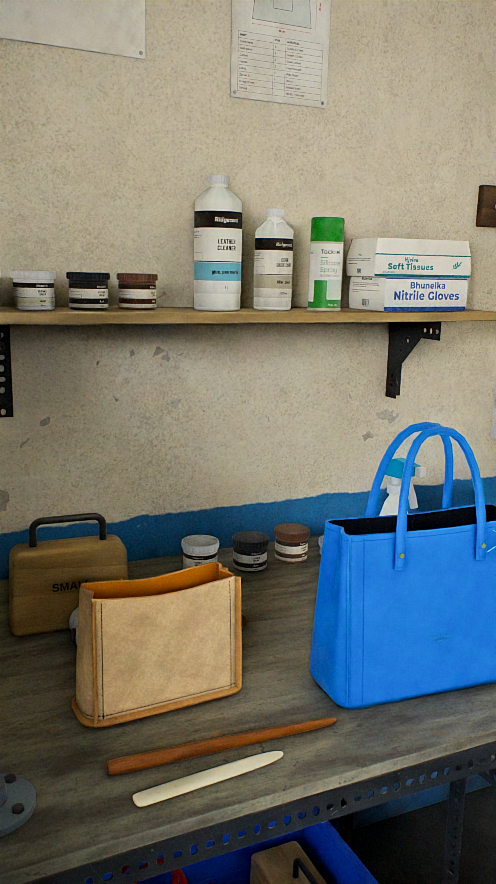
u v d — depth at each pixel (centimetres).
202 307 143.0
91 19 136.9
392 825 204.8
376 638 105.2
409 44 164.2
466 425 191.6
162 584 108.3
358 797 201.0
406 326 170.0
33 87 135.4
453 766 100.6
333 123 160.5
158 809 86.1
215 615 105.7
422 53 165.9
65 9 134.9
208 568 111.1
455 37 168.5
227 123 151.1
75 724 101.4
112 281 147.7
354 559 102.8
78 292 132.7
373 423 179.8
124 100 142.2
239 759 95.0
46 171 138.9
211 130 150.0
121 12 138.8
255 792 89.2
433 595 107.6
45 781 90.3
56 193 140.4
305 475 174.7
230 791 89.3
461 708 107.4
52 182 139.7
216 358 159.9
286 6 151.2
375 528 111.9
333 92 159.1
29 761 93.9
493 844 199.4
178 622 103.3
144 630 101.2
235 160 153.2
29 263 140.8
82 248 144.2
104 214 144.6
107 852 81.2
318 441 174.4
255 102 152.6
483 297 185.9
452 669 110.2
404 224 172.5
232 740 96.5
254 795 88.7
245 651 121.5
